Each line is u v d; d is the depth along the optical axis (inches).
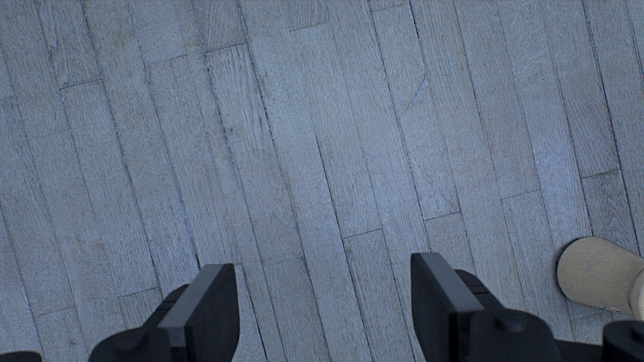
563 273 17.93
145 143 18.09
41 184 18.03
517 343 2.63
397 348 18.72
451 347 3.20
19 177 17.99
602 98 18.58
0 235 18.06
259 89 18.14
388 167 18.42
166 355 2.73
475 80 18.39
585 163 18.66
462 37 18.31
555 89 18.51
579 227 18.76
